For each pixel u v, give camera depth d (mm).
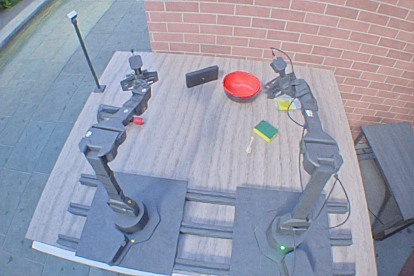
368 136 1371
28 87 2717
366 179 1610
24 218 1787
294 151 1198
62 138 2279
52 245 897
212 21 1528
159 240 897
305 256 817
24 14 3386
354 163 1160
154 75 986
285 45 1609
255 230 918
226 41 1636
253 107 1361
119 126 673
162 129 1261
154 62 1579
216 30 1577
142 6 3868
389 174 1221
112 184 699
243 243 897
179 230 922
